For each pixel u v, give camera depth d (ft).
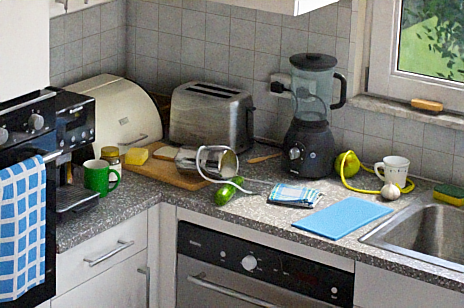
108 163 12.359
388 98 13.209
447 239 12.301
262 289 12.135
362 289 11.413
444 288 10.907
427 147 12.845
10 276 10.440
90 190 12.069
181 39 14.457
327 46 13.300
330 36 13.253
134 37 14.877
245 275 12.235
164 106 14.285
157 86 14.821
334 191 12.577
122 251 12.281
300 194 12.368
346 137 13.396
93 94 13.606
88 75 14.510
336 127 13.445
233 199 12.336
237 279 12.295
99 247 11.959
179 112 13.625
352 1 13.026
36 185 10.526
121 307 12.439
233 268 12.280
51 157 10.688
